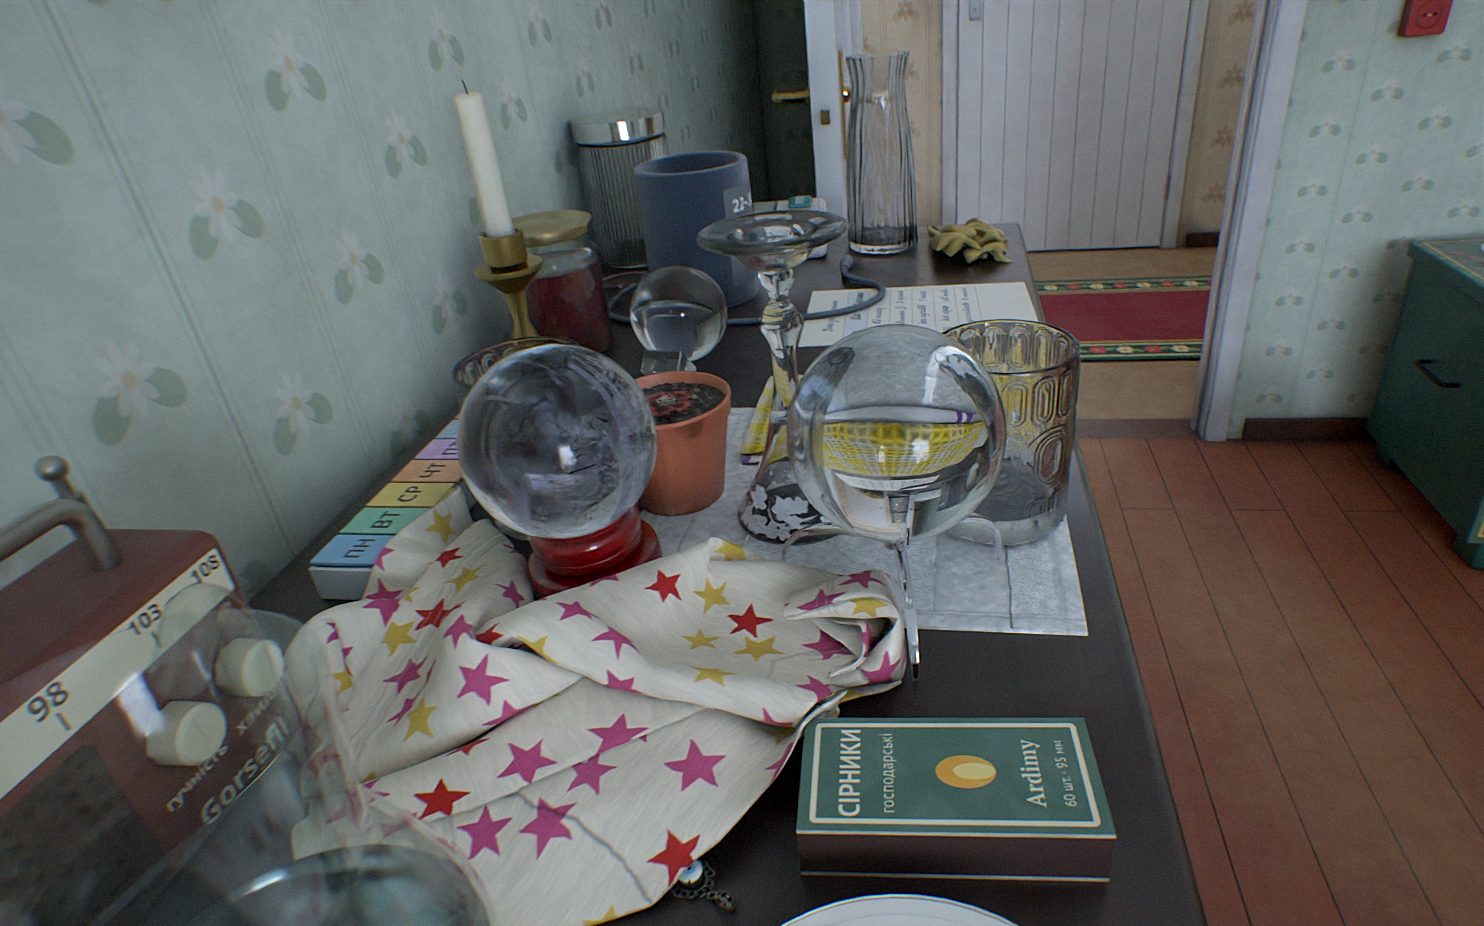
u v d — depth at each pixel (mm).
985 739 354
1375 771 1423
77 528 345
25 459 420
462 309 801
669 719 384
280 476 580
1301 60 1904
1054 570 482
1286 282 2139
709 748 371
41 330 427
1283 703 1561
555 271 779
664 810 348
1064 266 3688
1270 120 1958
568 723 385
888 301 873
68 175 440
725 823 342
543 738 378
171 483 498
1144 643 1724
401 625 463
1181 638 1726
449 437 642
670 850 338
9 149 413
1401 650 1645
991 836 318
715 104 1690
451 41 779
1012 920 315
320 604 522
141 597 344
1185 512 2089
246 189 550
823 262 1006
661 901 335
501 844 349
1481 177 1962
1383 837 1323
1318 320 2171
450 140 779
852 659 412
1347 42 1875
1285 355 2228
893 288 905
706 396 566
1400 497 2062
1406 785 1396
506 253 671
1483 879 1256
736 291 898
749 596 448
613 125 969
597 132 974
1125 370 2780
